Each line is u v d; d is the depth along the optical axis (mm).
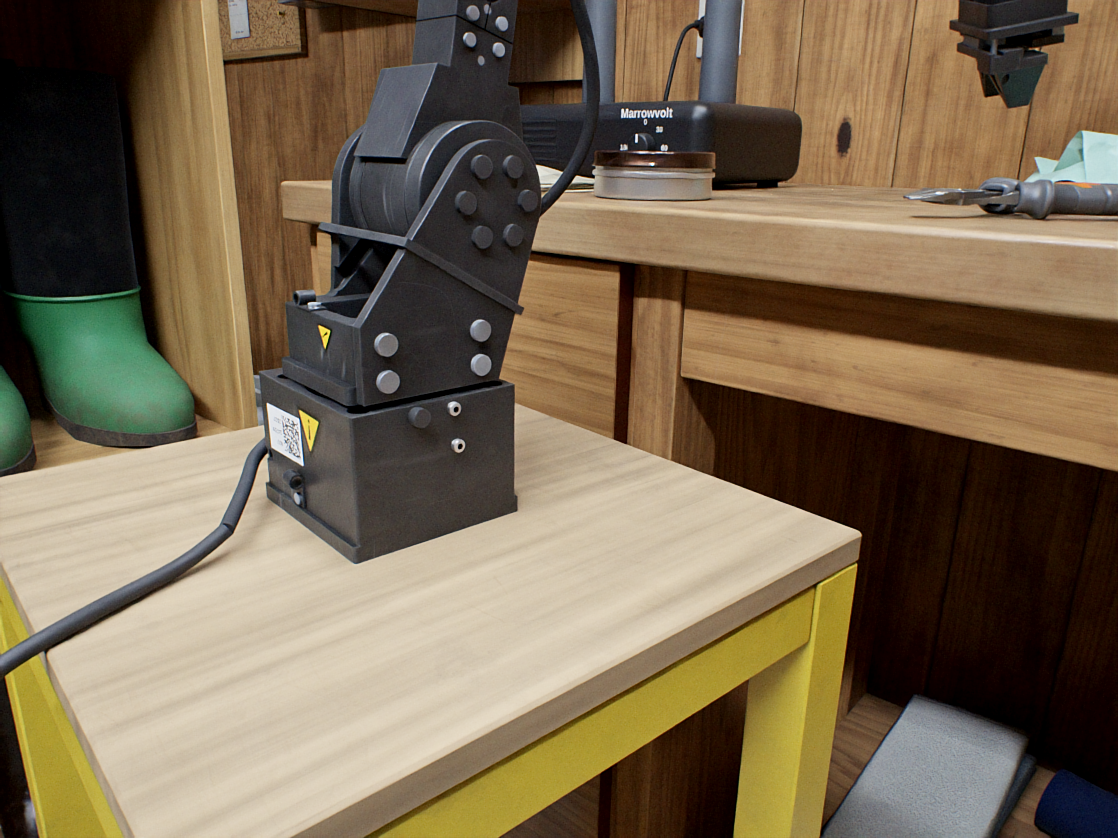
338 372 359
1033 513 1014
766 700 423
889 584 1156
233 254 893
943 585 1108
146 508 410
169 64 880
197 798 230
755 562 369
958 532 1078
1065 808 915
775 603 361
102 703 268
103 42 968
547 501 428
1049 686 1047
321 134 1787
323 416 360
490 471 397
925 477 1091
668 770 759
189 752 247
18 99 842
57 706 314
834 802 988
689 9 1166
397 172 362
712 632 333
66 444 908
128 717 261
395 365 352
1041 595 1028
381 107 381
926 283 462
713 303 594
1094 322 443
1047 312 427
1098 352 445
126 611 320
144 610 321
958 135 978
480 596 336
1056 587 1015
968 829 860
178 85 877
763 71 1115
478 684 281
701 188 651
